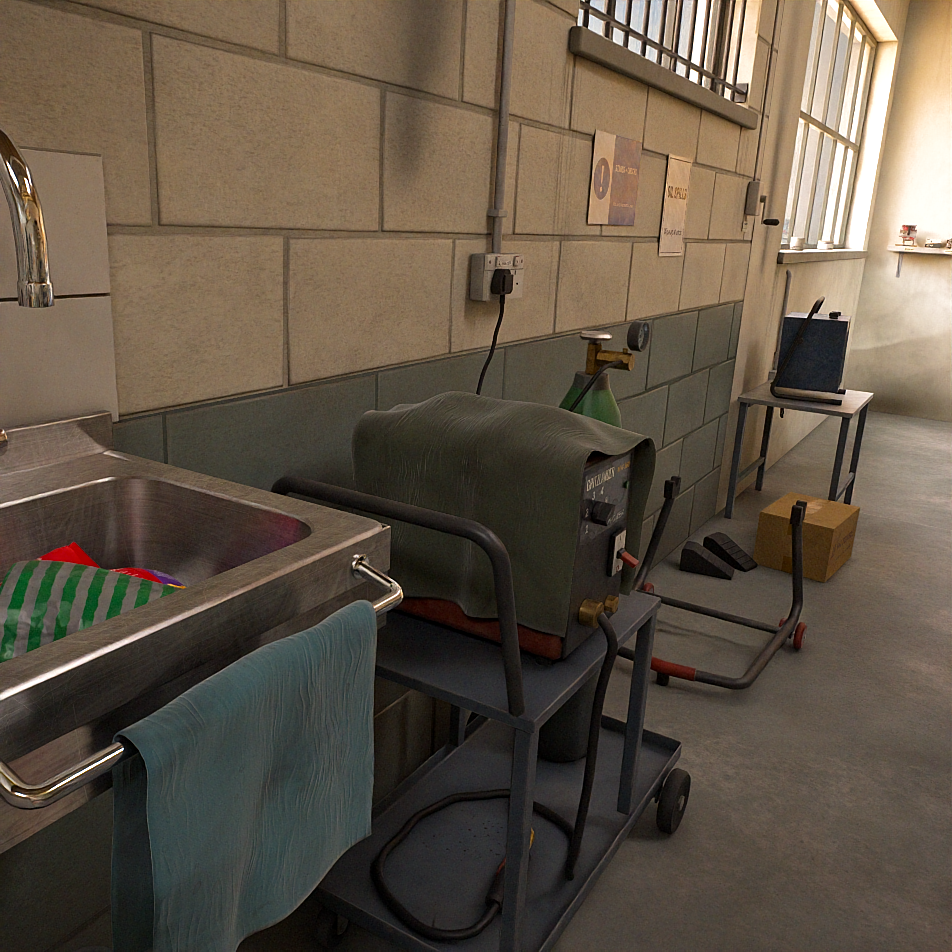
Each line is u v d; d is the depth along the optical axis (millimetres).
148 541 963
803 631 2530
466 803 1648
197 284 1130
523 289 1890
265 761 655
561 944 1470
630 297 2427
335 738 721
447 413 1261
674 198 2565
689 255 2793
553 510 1142
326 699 700
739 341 3529
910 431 5579
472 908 1399
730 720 2171
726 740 2085
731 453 3770
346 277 1380
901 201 5820
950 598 2991
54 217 937
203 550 929
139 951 617
